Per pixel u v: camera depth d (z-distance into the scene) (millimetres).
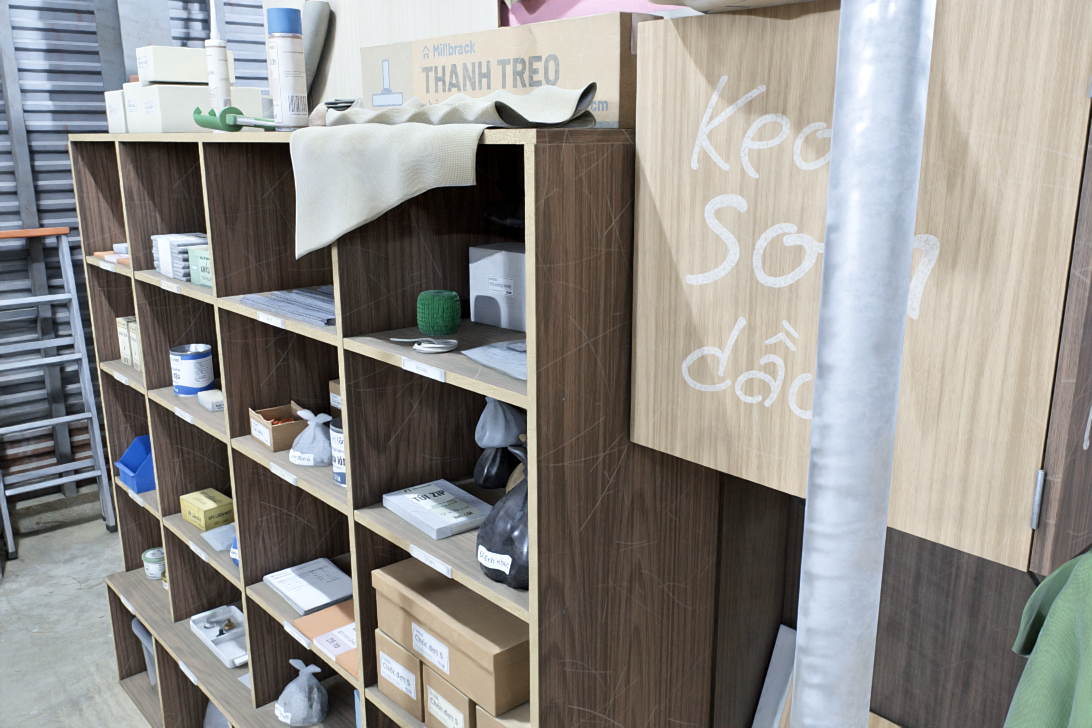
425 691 1609
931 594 1472
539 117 1324
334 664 1835
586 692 1384
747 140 1090
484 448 1833
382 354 1484
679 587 1492
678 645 1520
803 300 1070
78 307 3953
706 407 1209
